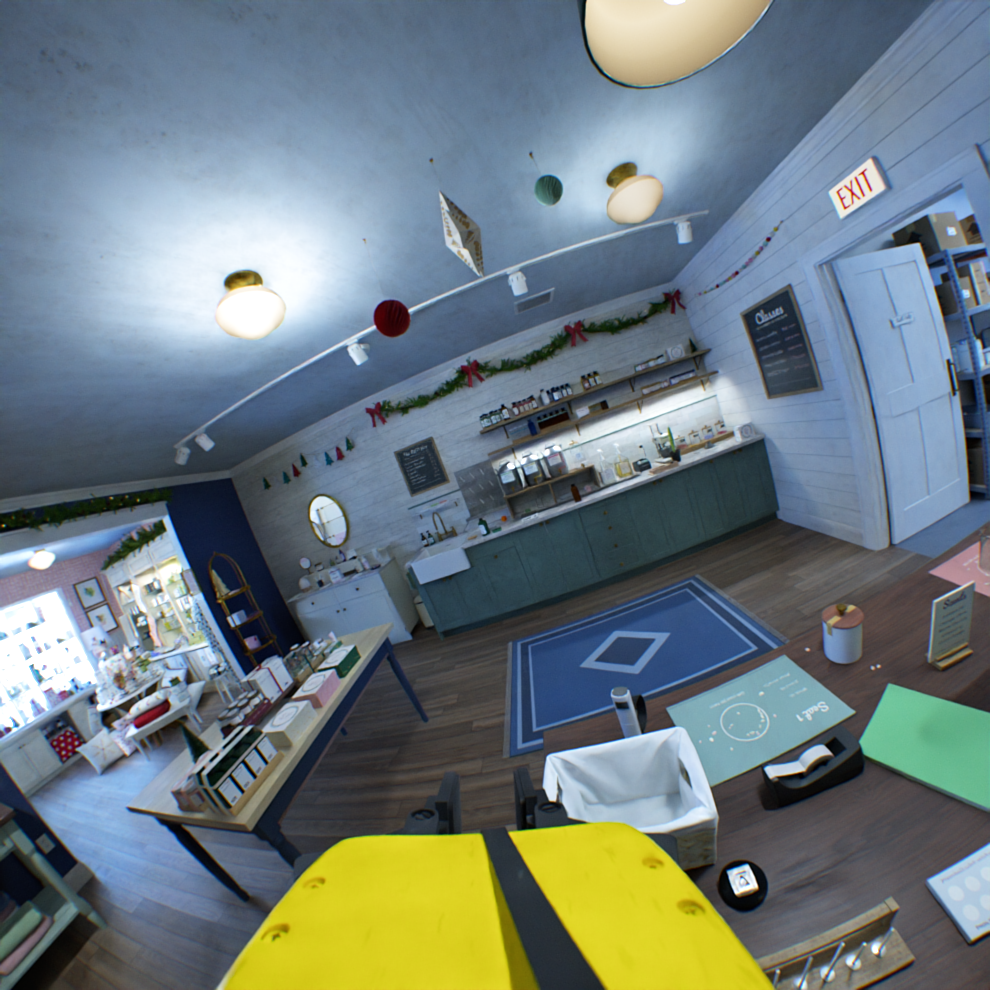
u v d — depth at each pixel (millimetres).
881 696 410
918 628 472
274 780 906
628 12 278
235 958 694
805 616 1672
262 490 3766
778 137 1145
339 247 1236
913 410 1605
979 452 1549
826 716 438
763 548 2577
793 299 1844
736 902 259
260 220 908
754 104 929
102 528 2063
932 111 590
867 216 1108
